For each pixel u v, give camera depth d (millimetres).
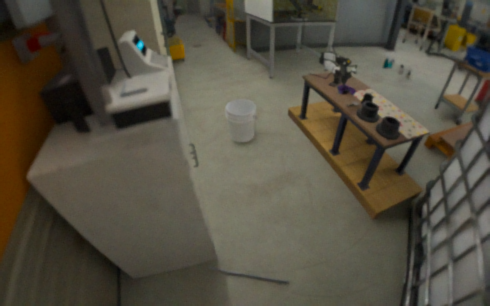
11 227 593
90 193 787
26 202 724
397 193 1716
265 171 2084
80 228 894
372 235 1573
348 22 4621
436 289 915
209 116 2769
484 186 824
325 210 1760
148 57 1134
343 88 1933
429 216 1287
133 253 1154
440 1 4131
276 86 3340
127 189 838
